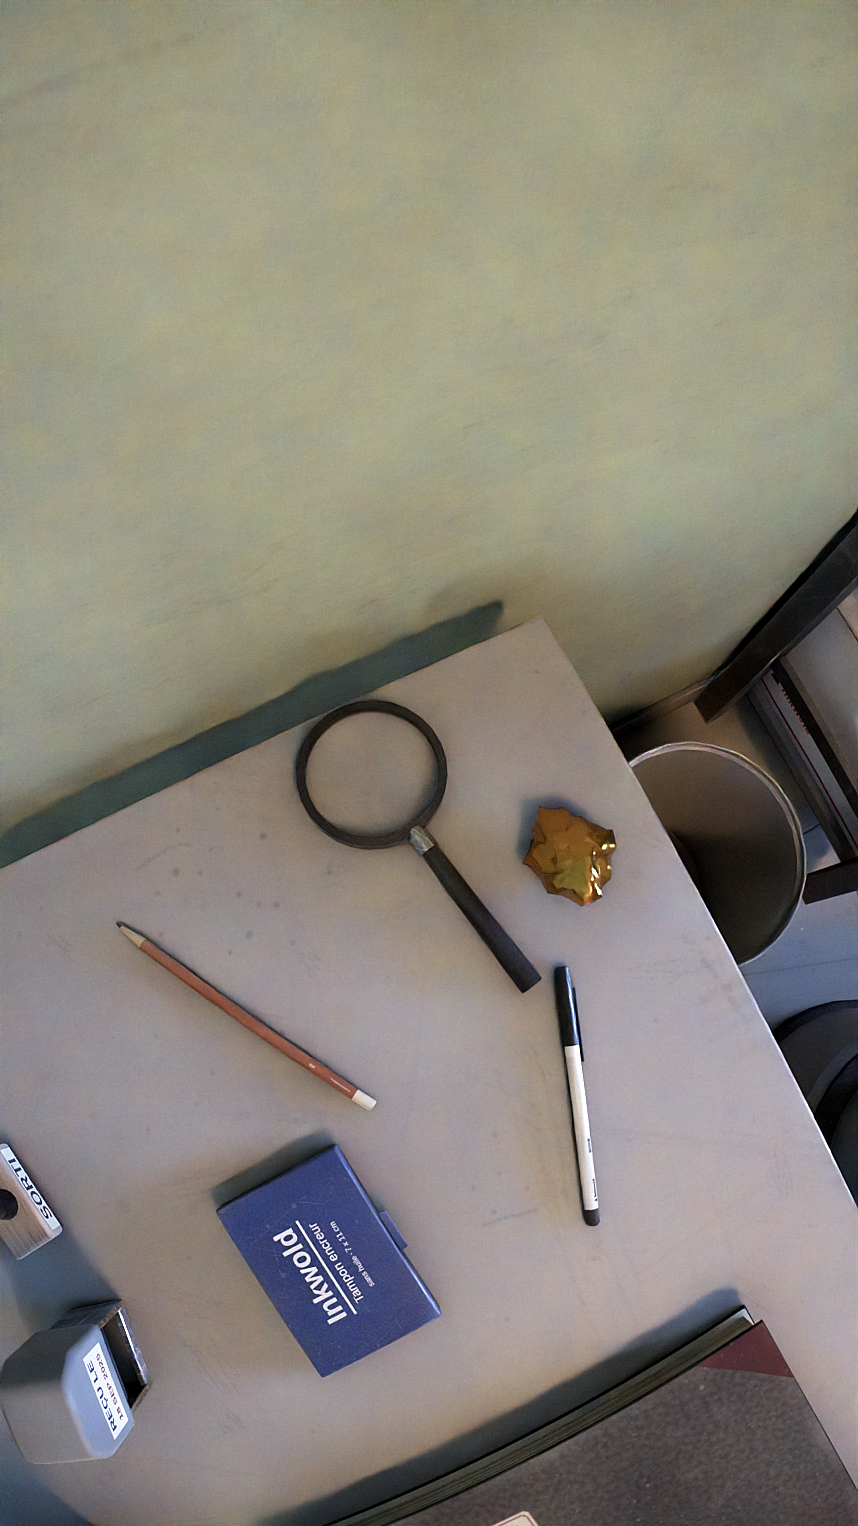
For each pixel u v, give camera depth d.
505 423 0.383
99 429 0.265
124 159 0.176
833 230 0.333
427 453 0.377
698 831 1.198
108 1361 0.354
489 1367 0.413
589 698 0.515
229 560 0.381
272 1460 0.391
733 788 1.052
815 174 0.289
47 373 0.230
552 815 0.476
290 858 0.481
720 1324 0.420
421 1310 0.406
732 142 0.257
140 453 0.286
